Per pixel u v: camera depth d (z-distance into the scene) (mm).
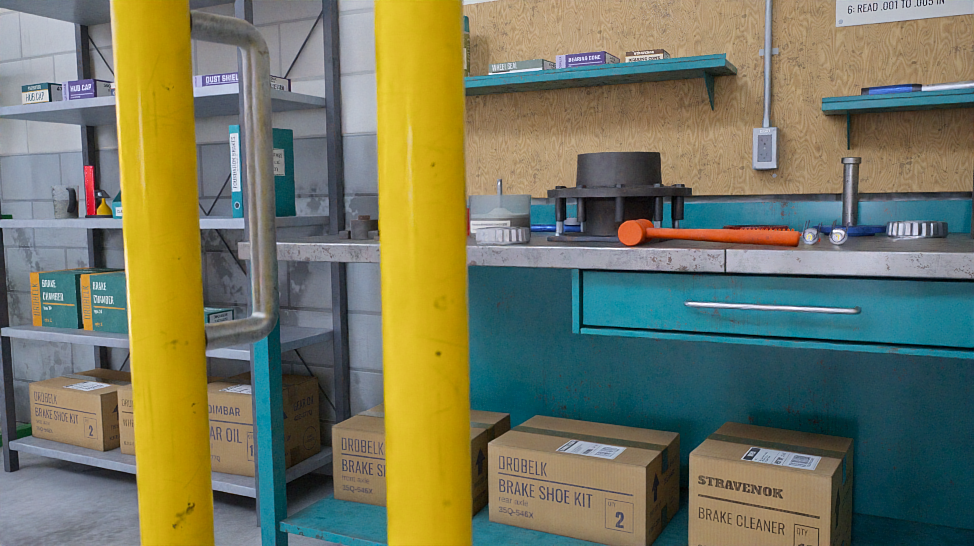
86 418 2883
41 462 3124
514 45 2422
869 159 2022
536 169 2426
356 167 2744
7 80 3521
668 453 2026
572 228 2223
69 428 2936
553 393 2458
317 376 2899
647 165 1802
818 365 2112
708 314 1560
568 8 2336
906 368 2020
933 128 1954
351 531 2028
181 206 436
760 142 2084
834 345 1459
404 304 298
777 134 2070
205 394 459
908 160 1984
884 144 2005
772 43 2099
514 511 2038
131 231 432
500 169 2479
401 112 291
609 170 1794
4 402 2985
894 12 1967
